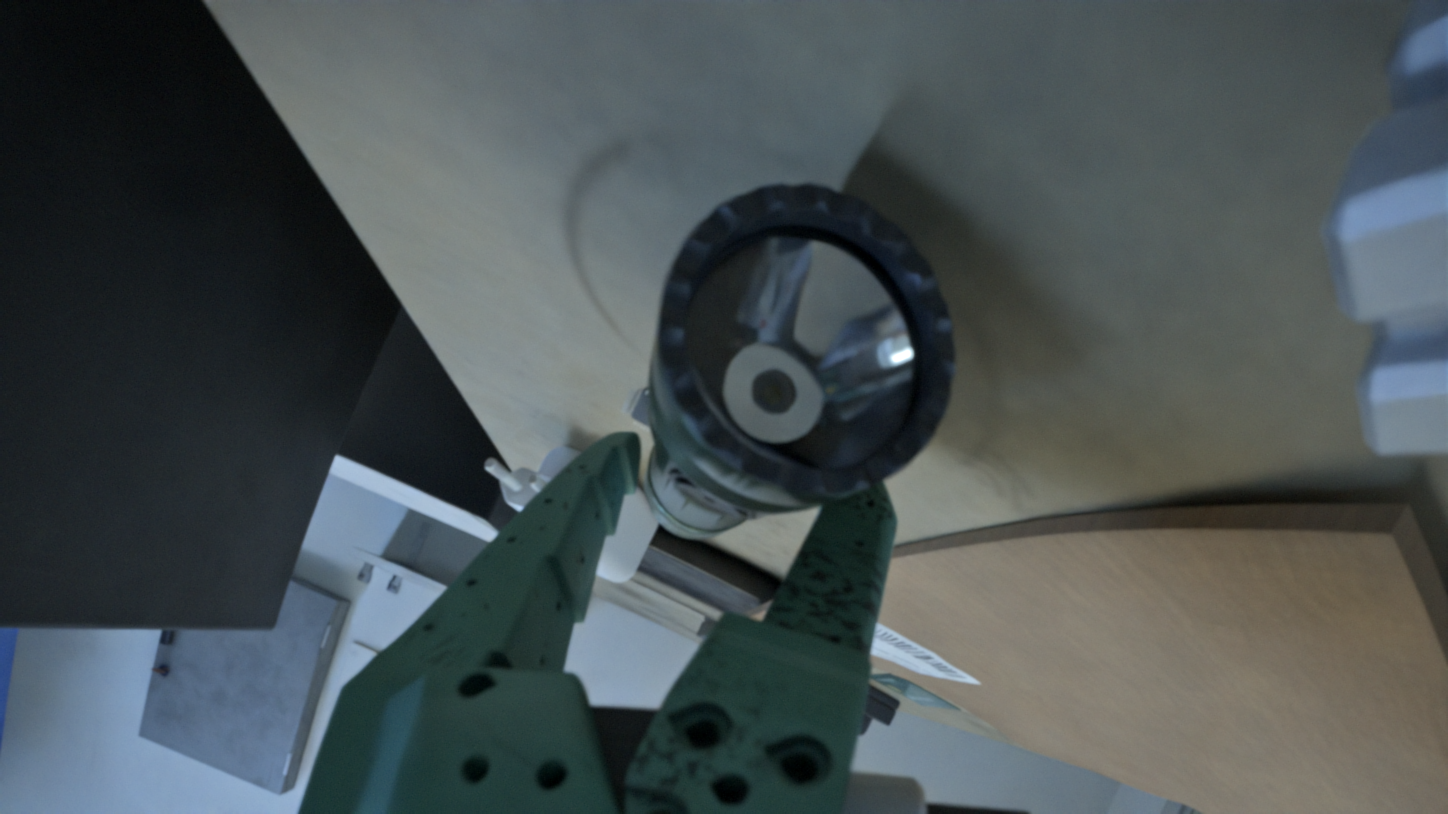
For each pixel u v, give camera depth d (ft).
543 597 0.278
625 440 0.318
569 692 0.196
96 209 0.374
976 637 0.635
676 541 0.858
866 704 1.730
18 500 0.431
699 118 0.164
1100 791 5.564
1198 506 0.247
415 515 3.677
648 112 0.168
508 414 0.616
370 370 0.906
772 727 0.184
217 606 0.806
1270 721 0.388
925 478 0.373
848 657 0.205
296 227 0.589
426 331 0.449
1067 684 0.609
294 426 0.790
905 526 0.474
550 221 0.250
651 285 0.278
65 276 0.379
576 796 0.177
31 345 0.380
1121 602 0.361
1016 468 0.305
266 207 0.533
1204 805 0.774
